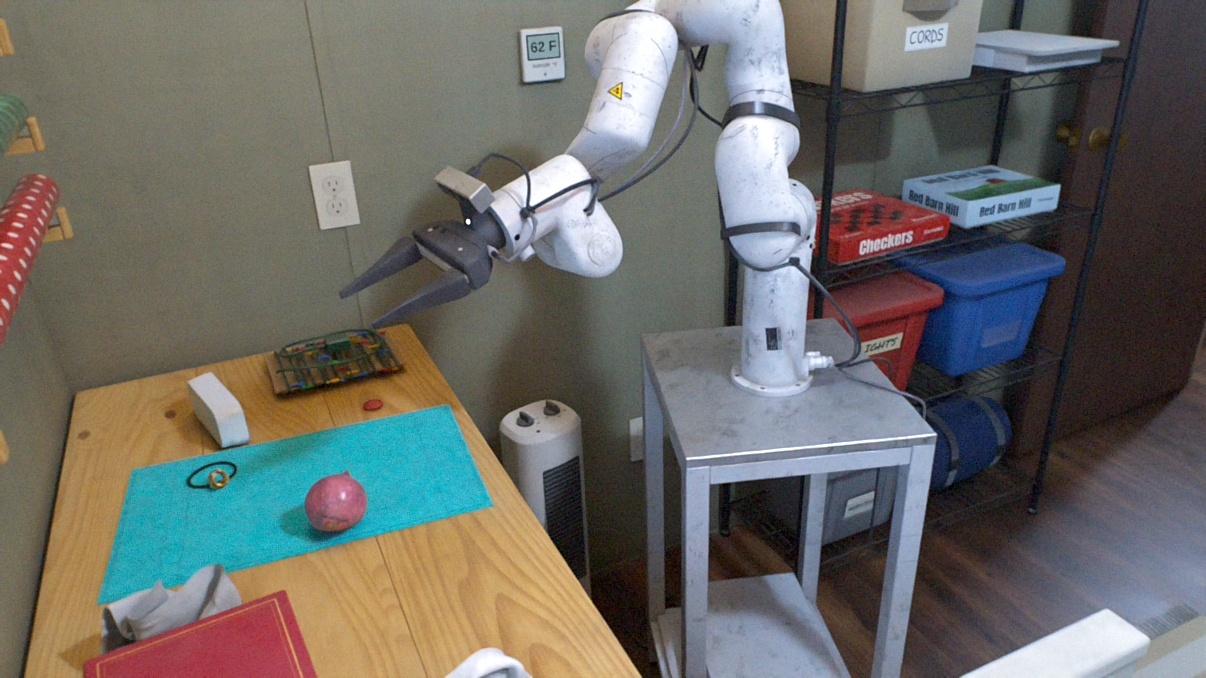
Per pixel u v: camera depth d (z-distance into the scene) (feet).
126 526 3.594
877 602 6.538
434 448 4.048
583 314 5.963
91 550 3.471
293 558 3.380
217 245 4.771
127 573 3.324
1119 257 7.701
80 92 4.227
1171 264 8.163
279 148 4.715
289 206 4.855
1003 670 2.750
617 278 5.967
